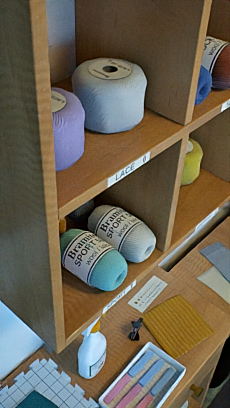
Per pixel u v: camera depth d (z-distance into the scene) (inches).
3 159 20.58
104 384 43.58
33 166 19.03
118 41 26.93
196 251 62.90
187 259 61.73
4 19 15.63
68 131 21.36
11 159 20.06
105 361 45.35
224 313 50.24
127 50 26.78
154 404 42.23
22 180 20.29
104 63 25.39
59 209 20.85
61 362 45.06
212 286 58.44
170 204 30.60
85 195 21.92
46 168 18.77
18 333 41.86
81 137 22.76
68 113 21.48
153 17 24.43
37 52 15.53
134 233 31.36
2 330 39.61
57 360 45.20
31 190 20.15
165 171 29.42
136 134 25.69
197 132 40.01
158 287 52.40
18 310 28.98
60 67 29.59
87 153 24.12
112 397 42.03
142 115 25.95
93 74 24.34
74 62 30.35
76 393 42.02
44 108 17.04
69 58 29.83
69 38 28.99
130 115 24.99
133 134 25.68
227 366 82.32
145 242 31.18
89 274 29.35
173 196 30.09
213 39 29.25
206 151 40.33
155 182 30.59
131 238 31.20
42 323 27.12
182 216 36.63
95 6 26.87
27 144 18.52
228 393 78.84
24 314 28.55
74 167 23.17
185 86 25.14
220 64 28.43
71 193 21.66
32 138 18.04
